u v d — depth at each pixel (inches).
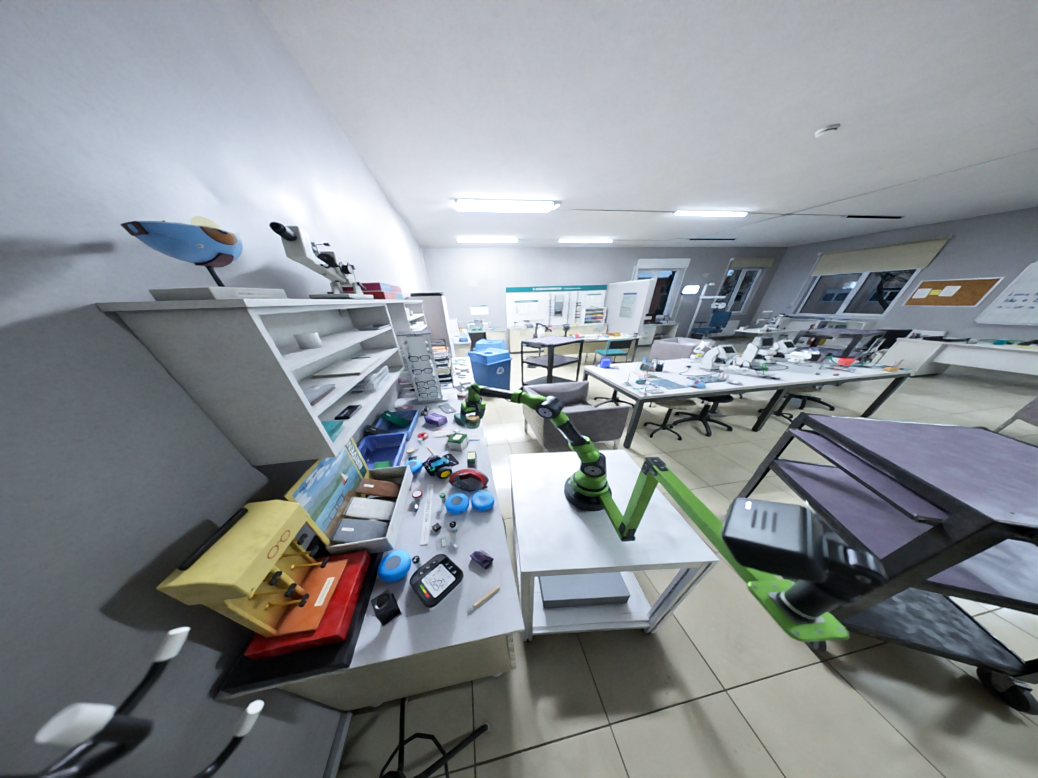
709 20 40.33
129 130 18.79
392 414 59.04
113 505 15.23
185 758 16.79
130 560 15.60
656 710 33.78
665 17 39.69
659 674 36.93
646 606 41.16
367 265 67.17
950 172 97.52
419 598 24.70
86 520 14.12
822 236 208.66
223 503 21.60
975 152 83.30
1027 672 31.86
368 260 68.57
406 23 39.37
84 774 5.60
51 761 12.03
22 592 11.92
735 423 106.67
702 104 58.26
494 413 123.16
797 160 84.83
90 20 17.47
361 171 73.95
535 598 42.74
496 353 138.43
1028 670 32.17
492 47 43.55
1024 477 28.87
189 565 14.95
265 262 30.56
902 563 29.22
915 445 35.32
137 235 15.82
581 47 44.04
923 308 185.68
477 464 44.54
